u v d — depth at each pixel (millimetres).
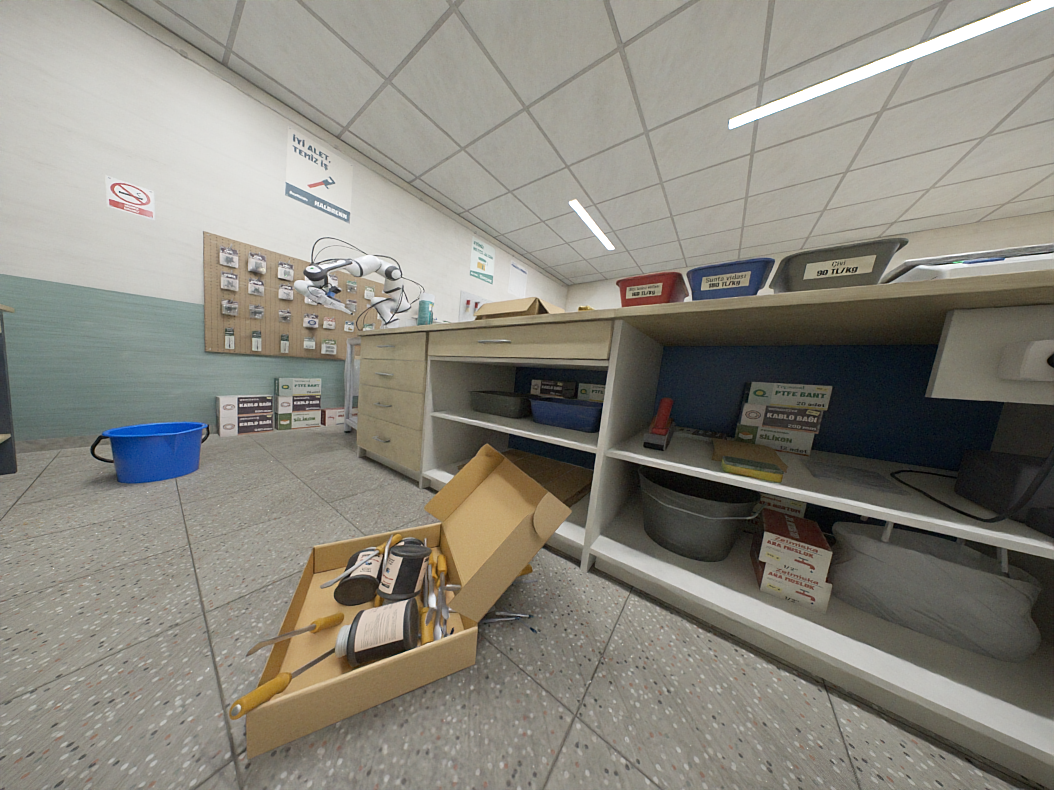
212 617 555
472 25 1370
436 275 2969
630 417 873
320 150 2040
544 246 3712
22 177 1231
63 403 1387
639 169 2247
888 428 796
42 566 657
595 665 506
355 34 1436
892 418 792
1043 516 405
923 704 417
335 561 699
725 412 1022
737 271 560
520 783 356
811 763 391
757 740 413
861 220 2744
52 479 1082
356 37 1449
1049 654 499
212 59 1594
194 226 1631
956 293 375
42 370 1332
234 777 347
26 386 1307
